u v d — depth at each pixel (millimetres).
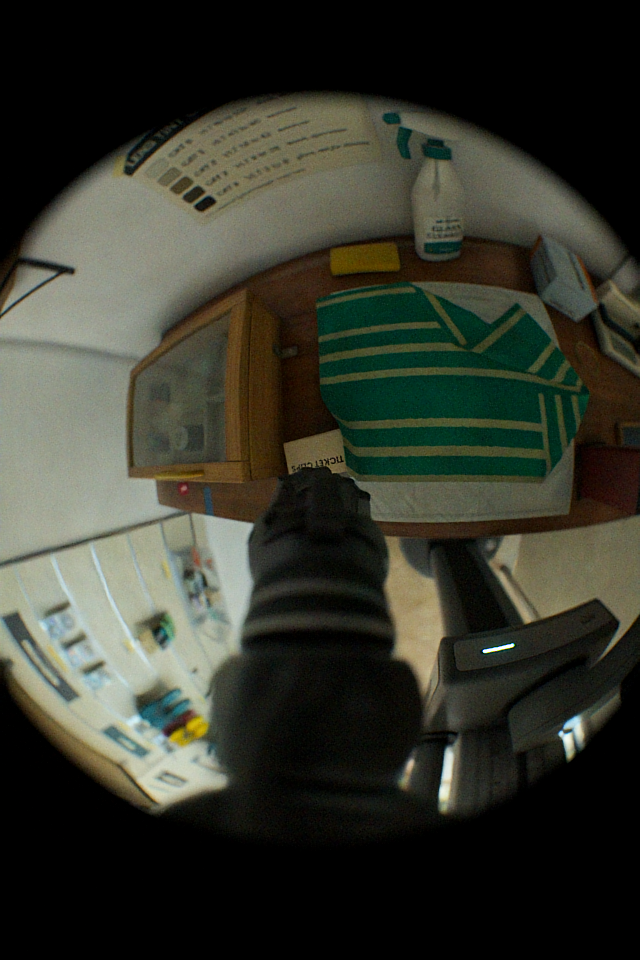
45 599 183
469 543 769
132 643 424
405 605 1152
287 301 299
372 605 57
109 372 449
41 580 193
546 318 145
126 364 506
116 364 467
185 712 469
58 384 278
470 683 110
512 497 210
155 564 620
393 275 231
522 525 206
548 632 107
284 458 327
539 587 515
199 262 245
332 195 137
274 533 92
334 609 52
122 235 94
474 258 171
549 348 155
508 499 213
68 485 347
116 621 402
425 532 261
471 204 88
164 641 506
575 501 164
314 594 57
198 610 717
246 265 289
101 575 411
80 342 296
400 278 228
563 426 164
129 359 512
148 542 608
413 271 218
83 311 203
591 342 107
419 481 257
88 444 414
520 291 154
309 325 290
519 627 144
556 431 171
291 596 57
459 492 240
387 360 254
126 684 309
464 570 591
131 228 92
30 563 172
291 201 147
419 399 246
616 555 152
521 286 150
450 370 225
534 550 626
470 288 190
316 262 270
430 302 215
